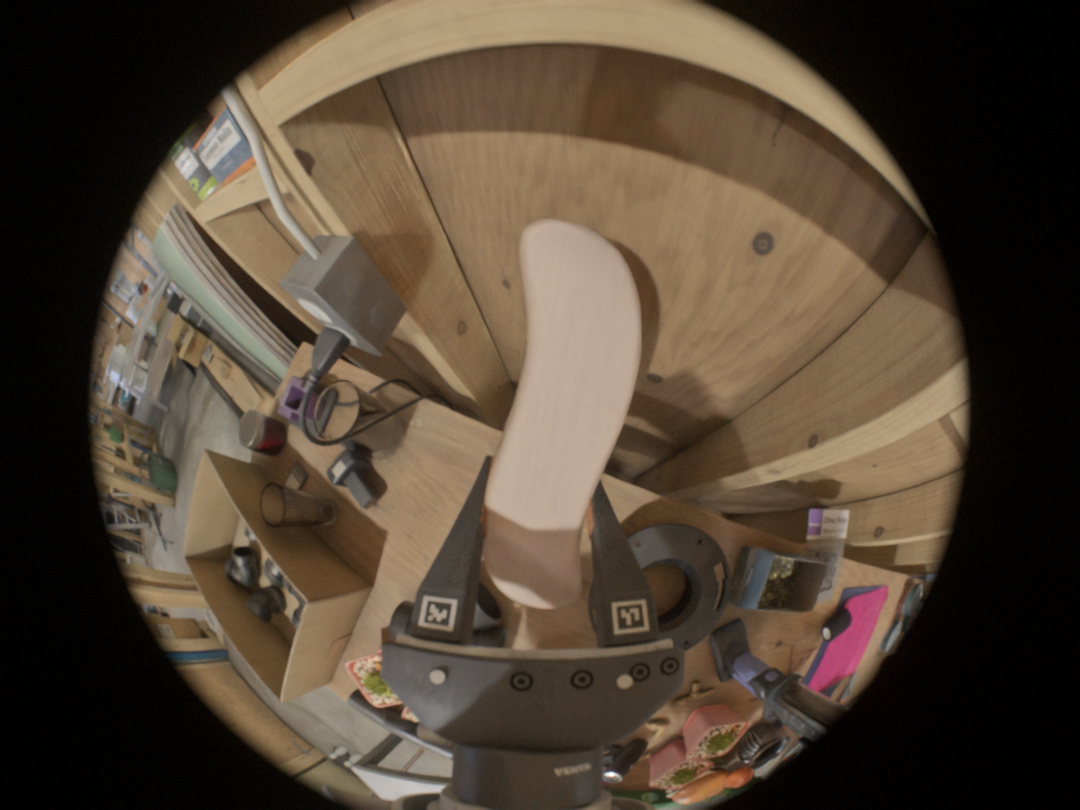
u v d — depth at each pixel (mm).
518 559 171
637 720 68
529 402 153
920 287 56
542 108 134
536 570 173
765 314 207
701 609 297
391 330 271
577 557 173
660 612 349
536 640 358
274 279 441
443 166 207
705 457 449
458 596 118
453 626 107
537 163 180
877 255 88
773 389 284
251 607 316
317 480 465
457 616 111
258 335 483
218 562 390
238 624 293
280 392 535
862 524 330
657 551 330
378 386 492
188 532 312
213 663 724
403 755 771
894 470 228
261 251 385
